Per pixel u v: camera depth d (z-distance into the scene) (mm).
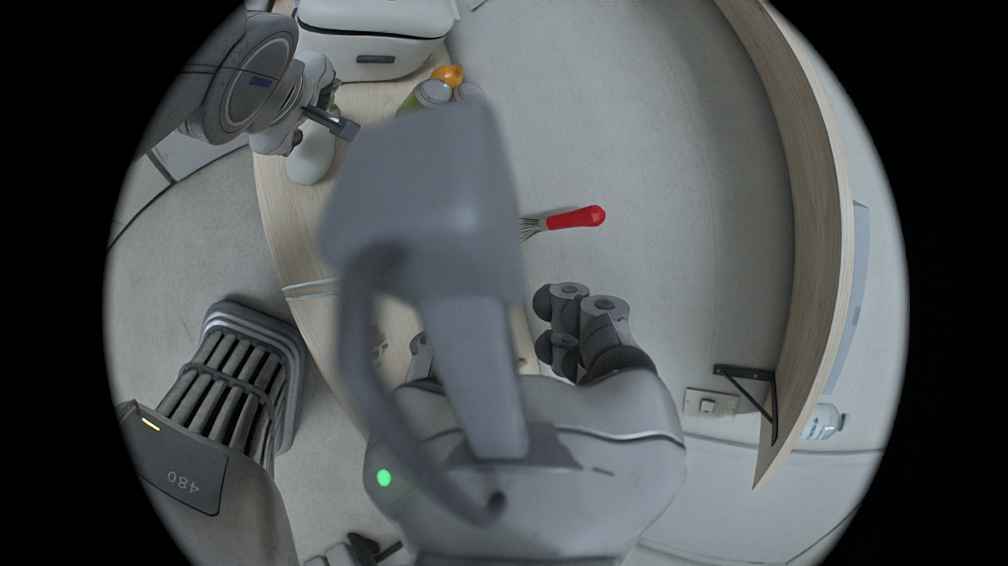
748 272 265
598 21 208
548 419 56
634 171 334
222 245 531
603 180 377
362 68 253
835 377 101
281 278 284
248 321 548
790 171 144
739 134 187
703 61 155
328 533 789
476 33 343
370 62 237
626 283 435
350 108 307
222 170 450
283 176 258
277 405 469
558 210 466
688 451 460
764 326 267
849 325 79
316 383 866
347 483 926
